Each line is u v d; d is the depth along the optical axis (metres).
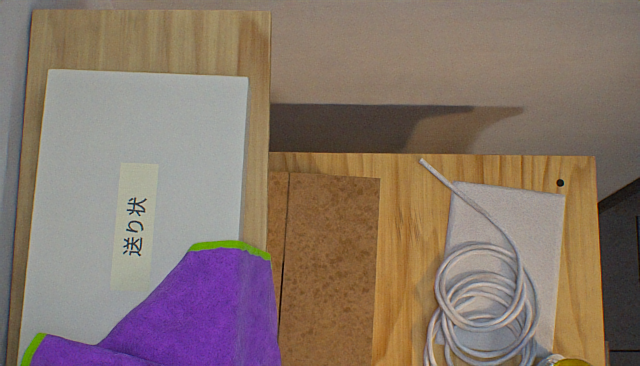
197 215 0.568
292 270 0.984
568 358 1.003
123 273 0.560
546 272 1.091
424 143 1.432
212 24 0.635
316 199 0.999
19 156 0.622
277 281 0.981
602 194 1.807
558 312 1.083
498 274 1.086
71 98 0.583
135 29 0.635
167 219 0.567
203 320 0.547
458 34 0.977
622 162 1.539
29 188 0.613
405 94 1.186
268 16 0.637
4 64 0.588
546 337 1.076
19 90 0.620
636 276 1.942
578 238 1.100
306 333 0.970
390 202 1.109
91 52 0.631
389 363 1.071
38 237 0.565
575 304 1.085
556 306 1.083
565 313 1.083
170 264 0.562
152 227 0.566
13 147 0.608
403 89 1.166
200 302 0.546
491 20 0.937
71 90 0.584
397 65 1.077
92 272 0.561
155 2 0.902
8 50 0.595
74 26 0.635
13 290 0.599
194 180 0.572
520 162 1.119
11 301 0.598
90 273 0.561
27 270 0.561
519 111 1.255
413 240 1.100
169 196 0.570
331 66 1.083
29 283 0.559
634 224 1.965
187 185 0.571
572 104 1.219
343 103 1.229
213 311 0.548
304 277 0.982
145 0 0.897
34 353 0.506
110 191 0.571
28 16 0.637
